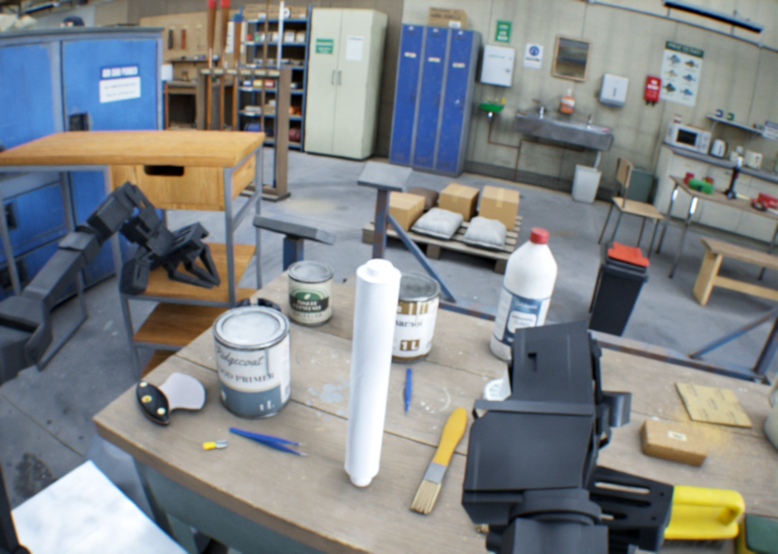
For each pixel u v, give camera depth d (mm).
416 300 768
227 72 3978
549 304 2888
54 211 2089
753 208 3067
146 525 647
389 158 5910
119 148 1506
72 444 1465
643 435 662
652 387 799
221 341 608
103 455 954
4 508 378
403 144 5779
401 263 3250
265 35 3776
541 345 259
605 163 5428
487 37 5346
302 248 1435
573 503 186
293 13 5636
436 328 940
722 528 458
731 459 615
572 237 4145
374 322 455
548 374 243
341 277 2970
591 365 254
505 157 5847
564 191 5743
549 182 5769
